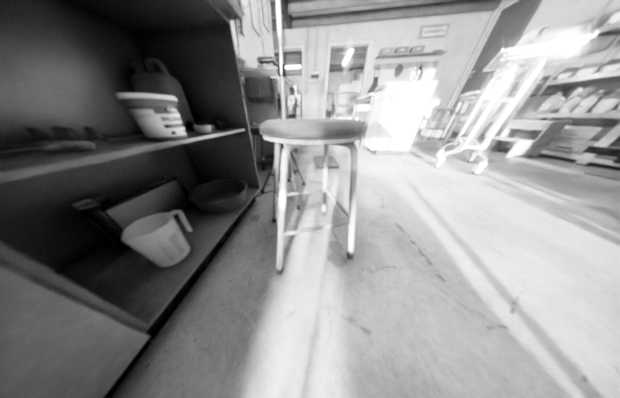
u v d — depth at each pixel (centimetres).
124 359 26.6
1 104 34.4
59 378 19.6
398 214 83.9
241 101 65.8
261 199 100.3
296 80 725.7
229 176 89.8
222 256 60.0
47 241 41.6
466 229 72.5
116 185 55.4
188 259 46.5
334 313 42.4
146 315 33.5
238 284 49.9
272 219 77.5
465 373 32.4
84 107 46.6
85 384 22.0
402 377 32.0
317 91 401.5
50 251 42.2
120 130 55.5
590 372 32.3
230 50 56.5
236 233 71.6
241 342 37.2
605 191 105.7
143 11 45.9
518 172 140.9
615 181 120.7
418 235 69.3
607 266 54.5
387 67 353.7
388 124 183.4
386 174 139.6
